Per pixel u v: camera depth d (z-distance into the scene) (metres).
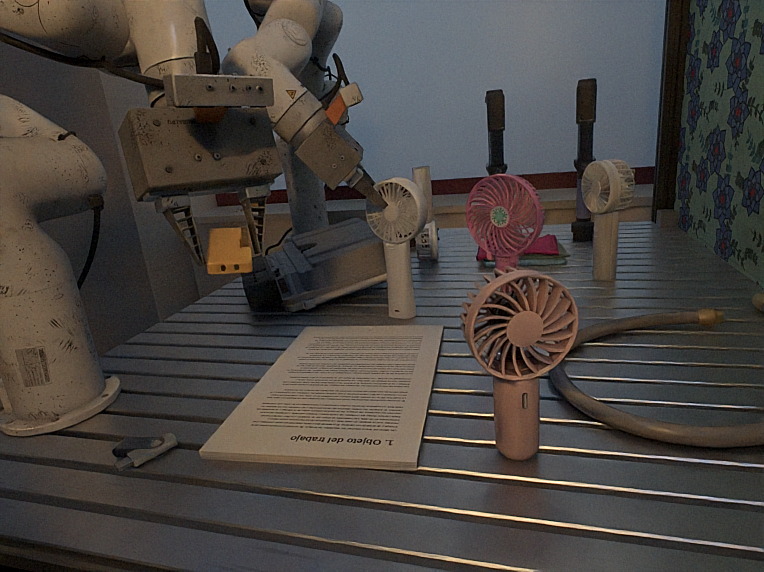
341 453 0.434
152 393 0.603
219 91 0.412
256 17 0.932
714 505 0.360
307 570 0.332
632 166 1.729
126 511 0.407
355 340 0.667
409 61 1.834
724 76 0.872
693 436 0.407
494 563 0.324
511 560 0.325
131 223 1.792
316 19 0.810
